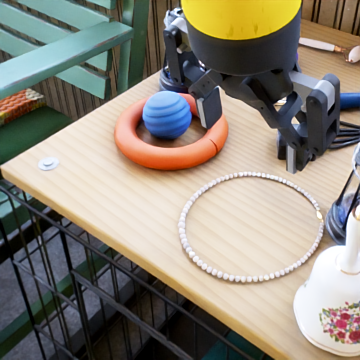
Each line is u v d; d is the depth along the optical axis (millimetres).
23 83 781
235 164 619
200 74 427
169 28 385
